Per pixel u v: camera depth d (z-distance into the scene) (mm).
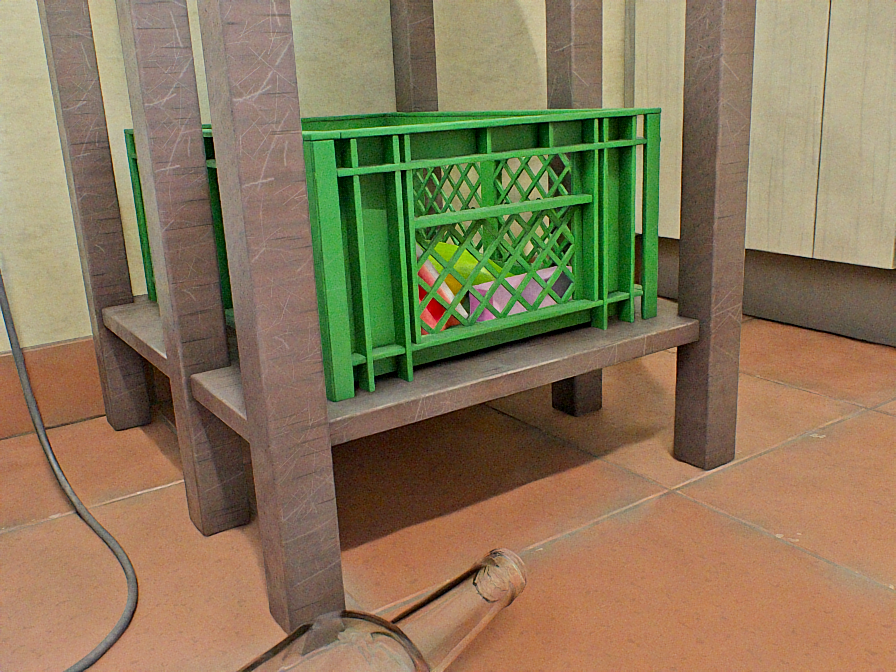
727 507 588
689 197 605
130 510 627
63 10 686
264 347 420
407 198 492
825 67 858
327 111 891
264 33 388
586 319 612
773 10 892
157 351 612
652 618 471
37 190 754
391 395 496
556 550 544
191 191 529
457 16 955
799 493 603
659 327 606
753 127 938
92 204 728
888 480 615
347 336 485
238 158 395
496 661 442
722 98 568
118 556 554
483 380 518
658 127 595
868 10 810
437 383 512
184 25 507
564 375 554
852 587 490
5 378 763
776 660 432
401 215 490
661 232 1078
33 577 543
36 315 774
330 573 468
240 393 512
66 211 770
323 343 484
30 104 737
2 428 770
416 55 872
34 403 636
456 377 521
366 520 595
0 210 741
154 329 669
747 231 971
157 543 578
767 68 910
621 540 552
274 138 401
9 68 723
